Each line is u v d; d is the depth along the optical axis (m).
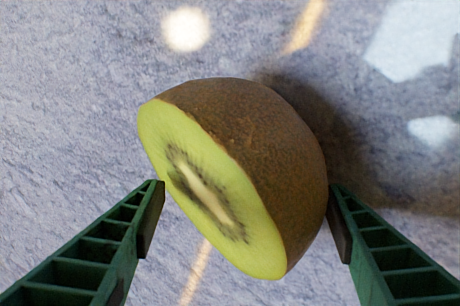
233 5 0.150
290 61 0.143
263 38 0.147
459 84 0.116
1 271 0.352
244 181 0.112
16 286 0.089
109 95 0.204
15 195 0.295
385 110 0.130
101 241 0.106
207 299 0.206
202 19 0.159
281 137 0.117
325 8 0.131
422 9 0.116
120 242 0.106
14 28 0.235
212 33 0.159
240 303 0.193
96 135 0.220
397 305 0.086
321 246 0.158
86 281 0.098
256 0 0.144
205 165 0.122
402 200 0.135
